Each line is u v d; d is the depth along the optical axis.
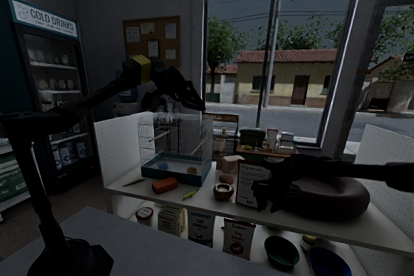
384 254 0.676
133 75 0.453
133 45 2.451
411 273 0.550
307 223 0.637
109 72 2.692
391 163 0.198
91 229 0.620
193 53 2.271
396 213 0.643
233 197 0.778
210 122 0.912
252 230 0.746
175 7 2.174
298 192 0.513
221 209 0.699
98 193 1.988
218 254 0.539
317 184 0.812
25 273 0.472
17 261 0.503
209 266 0.502
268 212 0.689
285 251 0.839
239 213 0.680
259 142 2.145
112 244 0.564
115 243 0.568
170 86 0.480
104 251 0.530
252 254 0.823
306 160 0.355
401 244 0.559
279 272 0.491
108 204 0.852
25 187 1.738
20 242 1.356
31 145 0.321
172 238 0.592
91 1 2.449
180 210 0.896
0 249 1.295
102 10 2.442
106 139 0.806
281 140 2.098
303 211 0.653
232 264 0.510
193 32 2.199
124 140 0.926
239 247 0.760
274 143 2.043
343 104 1.981
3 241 1.361
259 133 2.118
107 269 0.479
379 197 0.730
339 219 0.636
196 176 0.843
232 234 0.763
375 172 0.232
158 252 0.541
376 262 0.709
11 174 1.629
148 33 2.346
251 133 2.150
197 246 0.564
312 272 0.749
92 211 0.708
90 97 0.396
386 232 0.605
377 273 0.699
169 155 1.119
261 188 0.520
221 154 2.179
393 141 0.690
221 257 0.530
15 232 1.445
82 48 2.696
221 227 0.969
